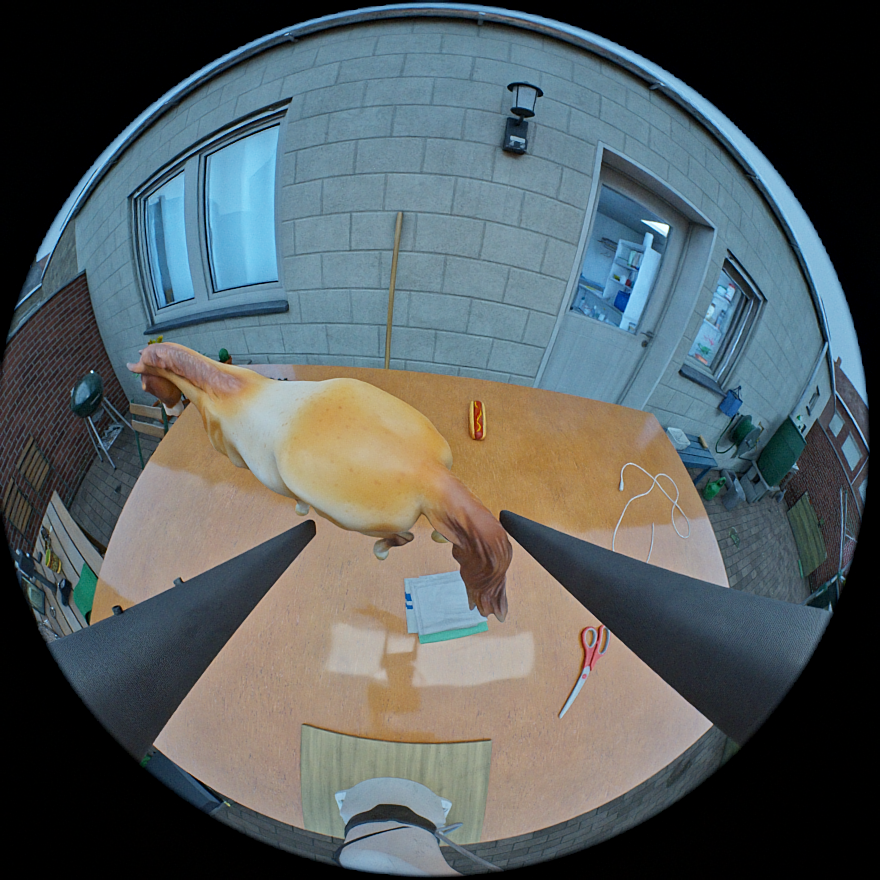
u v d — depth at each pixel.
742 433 1.329
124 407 1.626
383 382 0.838
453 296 1.174
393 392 0.806
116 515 0.944
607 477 0.654
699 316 0.946
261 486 0.530
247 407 0.088
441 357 1.428
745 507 1.610
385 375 0.866
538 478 0.632
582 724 0.222
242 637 0.300
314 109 0.388
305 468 0.071
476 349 1.379
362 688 0.289
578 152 0.528
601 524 0.547
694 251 0.744
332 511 0.074
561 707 0.261
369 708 0.263
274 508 0.499
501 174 0.705
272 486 0.088
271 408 0.085
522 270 1.042
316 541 0.467
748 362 0.996
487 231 0.923
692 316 0.966
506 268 1.045
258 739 0.156
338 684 0.287
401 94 0.386
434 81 0.321
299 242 0.948
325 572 0.428
